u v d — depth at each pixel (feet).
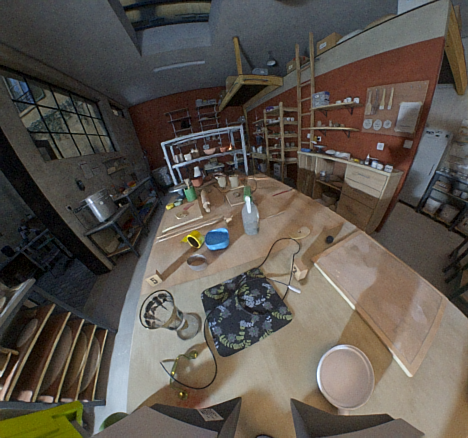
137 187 6.868
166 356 0.806
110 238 5.704
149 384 0.621
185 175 15.495
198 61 5.559
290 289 1.189
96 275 4.987
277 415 0.470
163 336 0.940
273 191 3.038
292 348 0.794
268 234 1.863
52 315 1.625
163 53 3.992
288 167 10.070
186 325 0.933
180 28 3.244
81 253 3.994
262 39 4.184
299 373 0.649
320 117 5.349
